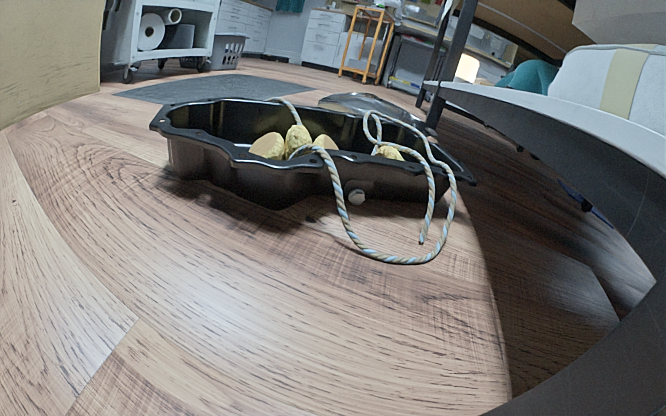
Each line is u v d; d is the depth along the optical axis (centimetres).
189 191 29.1
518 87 50.4
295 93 103.7
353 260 26.5
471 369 17.5
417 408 14.2
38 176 20.0
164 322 14.9
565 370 7.0
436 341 19.8
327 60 304.6
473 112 38.8
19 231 12.3
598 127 9.4
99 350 10.5
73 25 36.7
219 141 24.3
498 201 54.5
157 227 22.5
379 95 183.8
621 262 50.1
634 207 6.4
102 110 47.6
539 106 17.2
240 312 18.1
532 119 19.0
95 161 28.2
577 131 12.1
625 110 13.8
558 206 73.4
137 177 28.3
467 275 28.6
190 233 23.4
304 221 30.1
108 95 61.2
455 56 76.2
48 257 13.1
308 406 13.3
